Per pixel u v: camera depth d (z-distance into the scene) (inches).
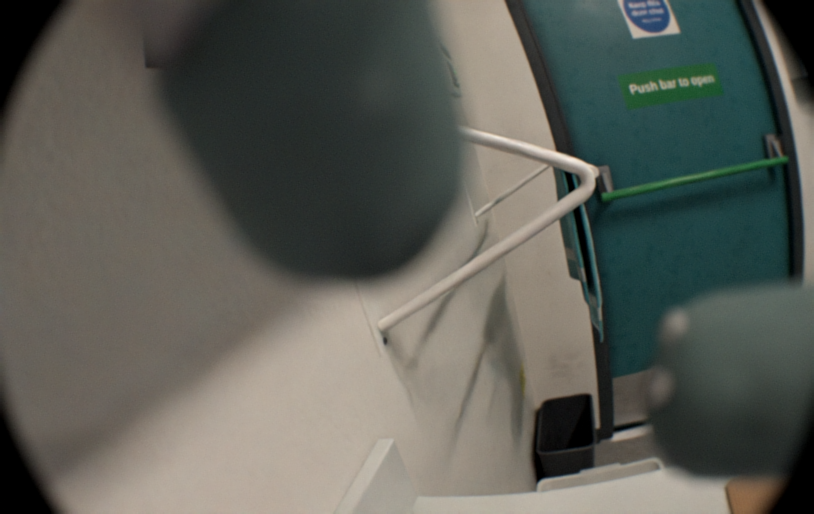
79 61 4.85
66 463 3.67
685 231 44.40
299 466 9.17
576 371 52.29
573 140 46.32
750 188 39.08
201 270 7.87
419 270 20.65
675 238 45.15
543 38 43.42
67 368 4.33
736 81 35.51
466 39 44.42
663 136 42.12
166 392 6.25
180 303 7.14
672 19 36.36
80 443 4.10
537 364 53.79
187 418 6.53
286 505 8.23
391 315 14.52
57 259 4.53
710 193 41.73
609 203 47.06
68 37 4.44
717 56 35.54
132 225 6.26
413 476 14.94
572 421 52.76
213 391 7.39
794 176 34.05
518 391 42.87
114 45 5.69
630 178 45.24
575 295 49.54
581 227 24.42
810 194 33.12
